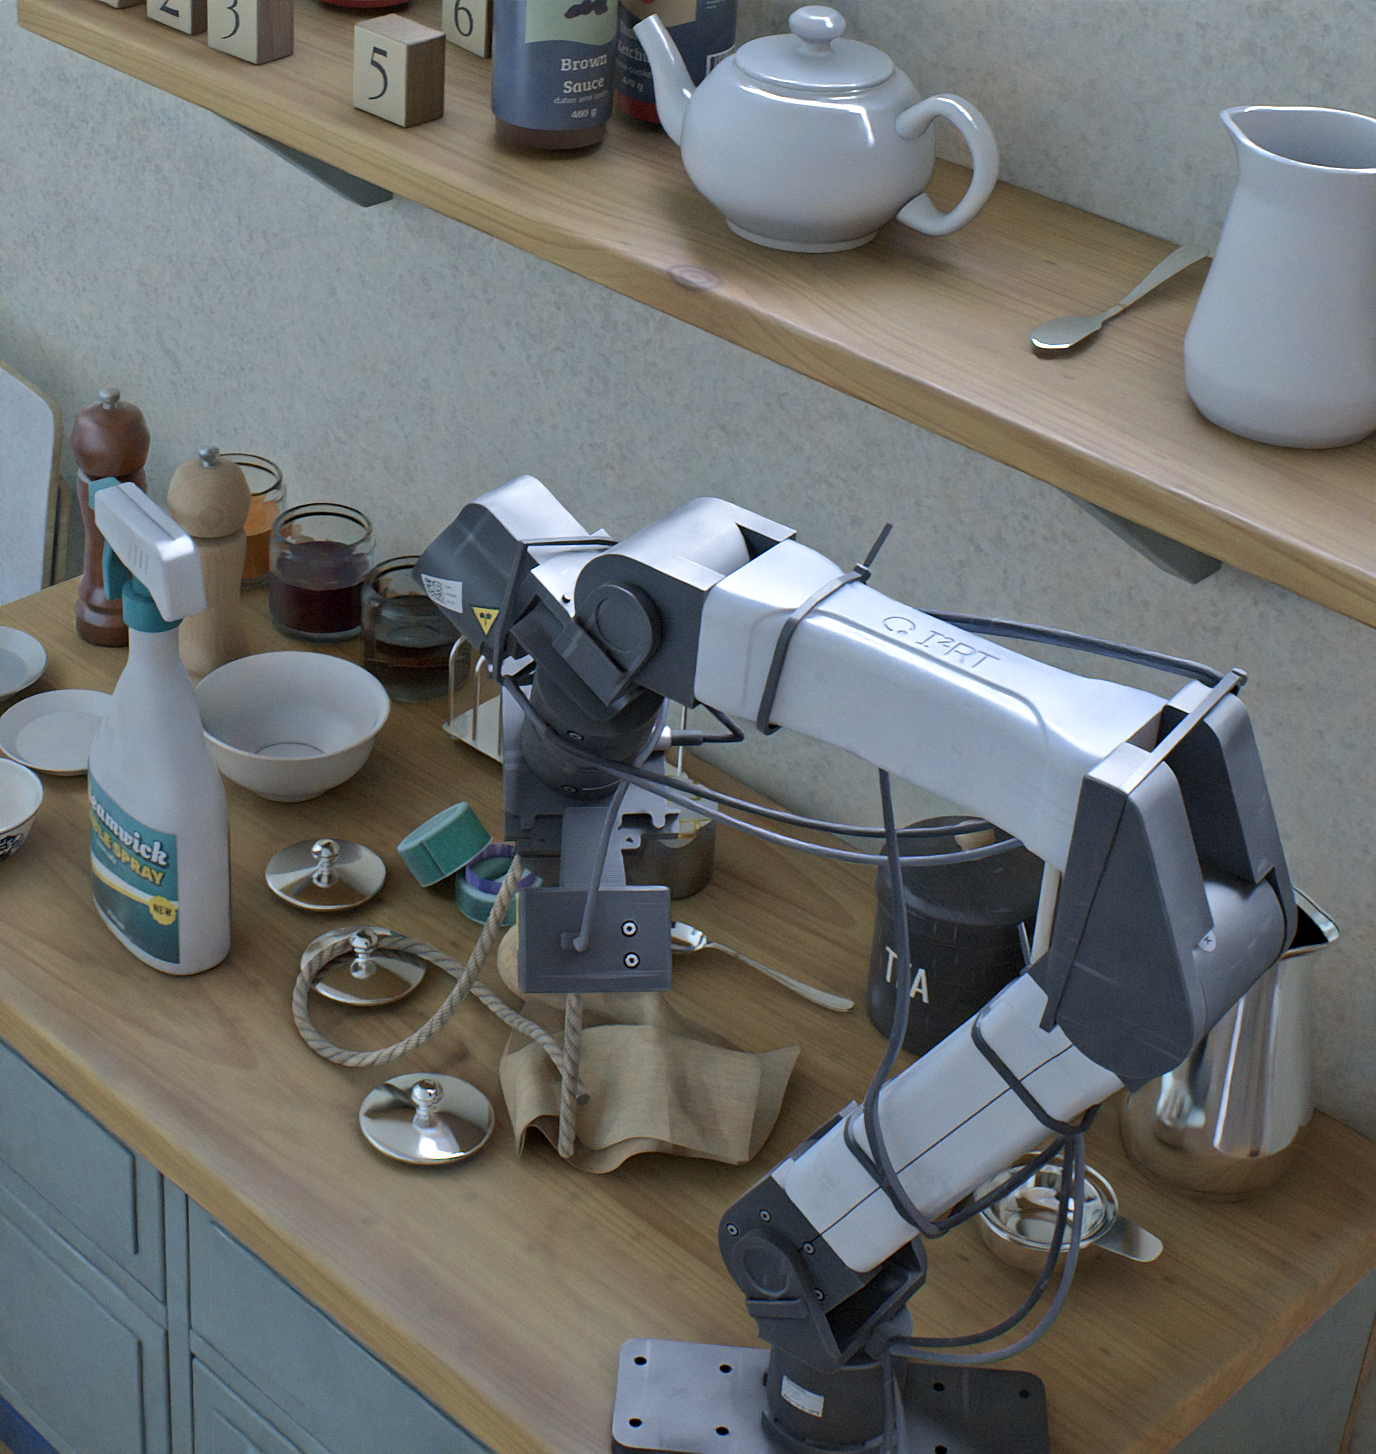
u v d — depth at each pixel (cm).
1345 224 120.5
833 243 143.0
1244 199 123.2
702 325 139.8
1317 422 122.9
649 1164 144.7
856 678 111.1
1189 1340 132.8
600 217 147.0
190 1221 150.4
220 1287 149.2
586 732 120.8
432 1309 134.8
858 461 166.9
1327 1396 146.7
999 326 135.5
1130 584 153.6
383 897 165.8
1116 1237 135.3
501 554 123.1
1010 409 127.3
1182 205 144.8
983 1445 125.4
